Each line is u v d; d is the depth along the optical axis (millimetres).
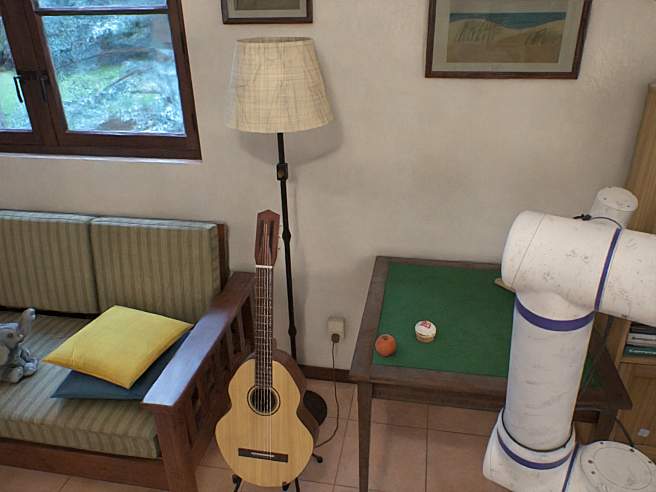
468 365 1575
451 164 2028
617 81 1796
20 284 2345
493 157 1987
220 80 2050
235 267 2426
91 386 1846
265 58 1612
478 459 2161
